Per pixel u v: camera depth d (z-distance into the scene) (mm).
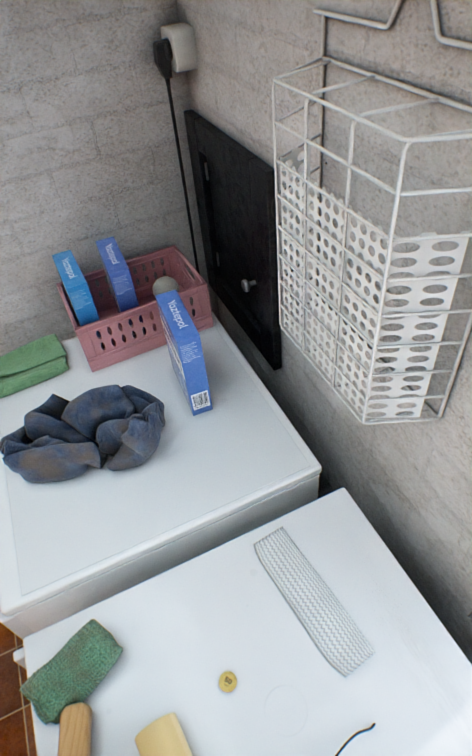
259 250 927
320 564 739
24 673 1681
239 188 949
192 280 1169
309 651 656
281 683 632
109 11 887
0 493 883
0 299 1143
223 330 1158
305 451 895
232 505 830
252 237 978
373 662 640
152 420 842
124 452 874
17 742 1540
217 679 641
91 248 1160
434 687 614
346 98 564
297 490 885
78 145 1007
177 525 810
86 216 1107
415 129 483
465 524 646
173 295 934
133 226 1170
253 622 688
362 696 614
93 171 1052
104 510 841
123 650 676
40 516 842
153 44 918
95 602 830
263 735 594
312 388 983
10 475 909
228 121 898
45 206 1055
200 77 946
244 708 616
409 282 474
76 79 932
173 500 844
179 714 617
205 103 970
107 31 905
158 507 836
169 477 878
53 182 1031
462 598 719
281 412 966
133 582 842
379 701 609
